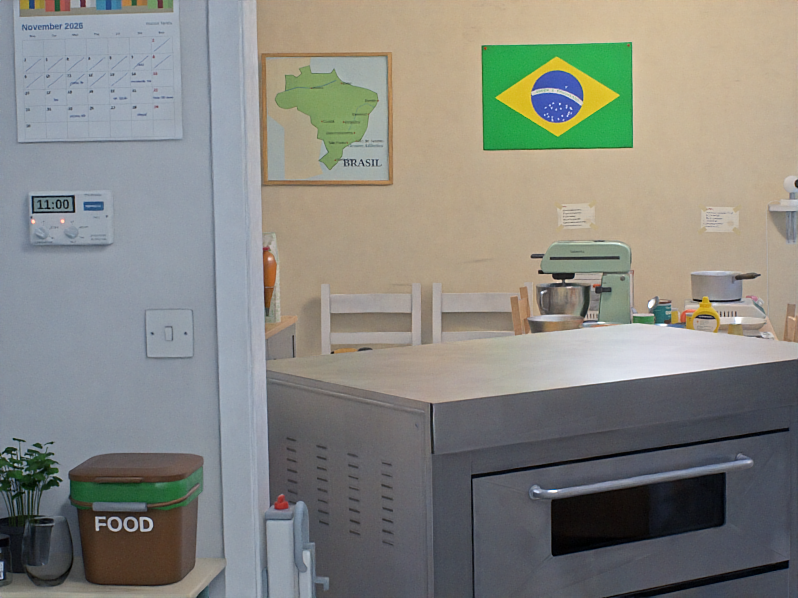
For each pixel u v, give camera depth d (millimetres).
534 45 7793
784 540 4479
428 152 7895
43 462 3412
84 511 3265
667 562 4284
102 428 3499
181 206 3440
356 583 4191
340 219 7970
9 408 3519
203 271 3446
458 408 3932
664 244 7804
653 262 7817
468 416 3947
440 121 7876
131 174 3446
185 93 3419
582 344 4799
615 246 6970
